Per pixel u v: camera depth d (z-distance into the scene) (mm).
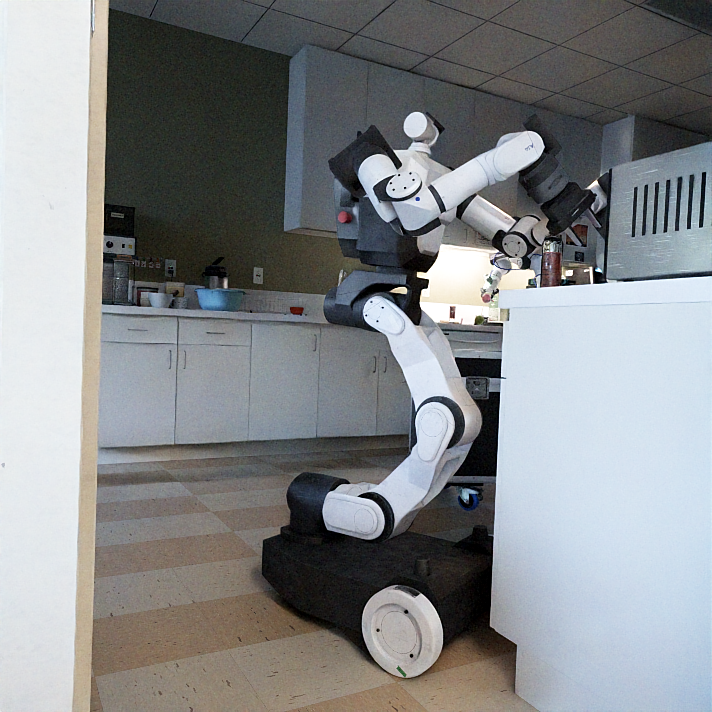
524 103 5415
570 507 1325
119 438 3656
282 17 4112
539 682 1393
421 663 1465
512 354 1484
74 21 376
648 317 1173
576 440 1314
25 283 370
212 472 3603
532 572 1416
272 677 1483
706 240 1168
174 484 3290
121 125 4163
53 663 387
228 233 4530
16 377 370
